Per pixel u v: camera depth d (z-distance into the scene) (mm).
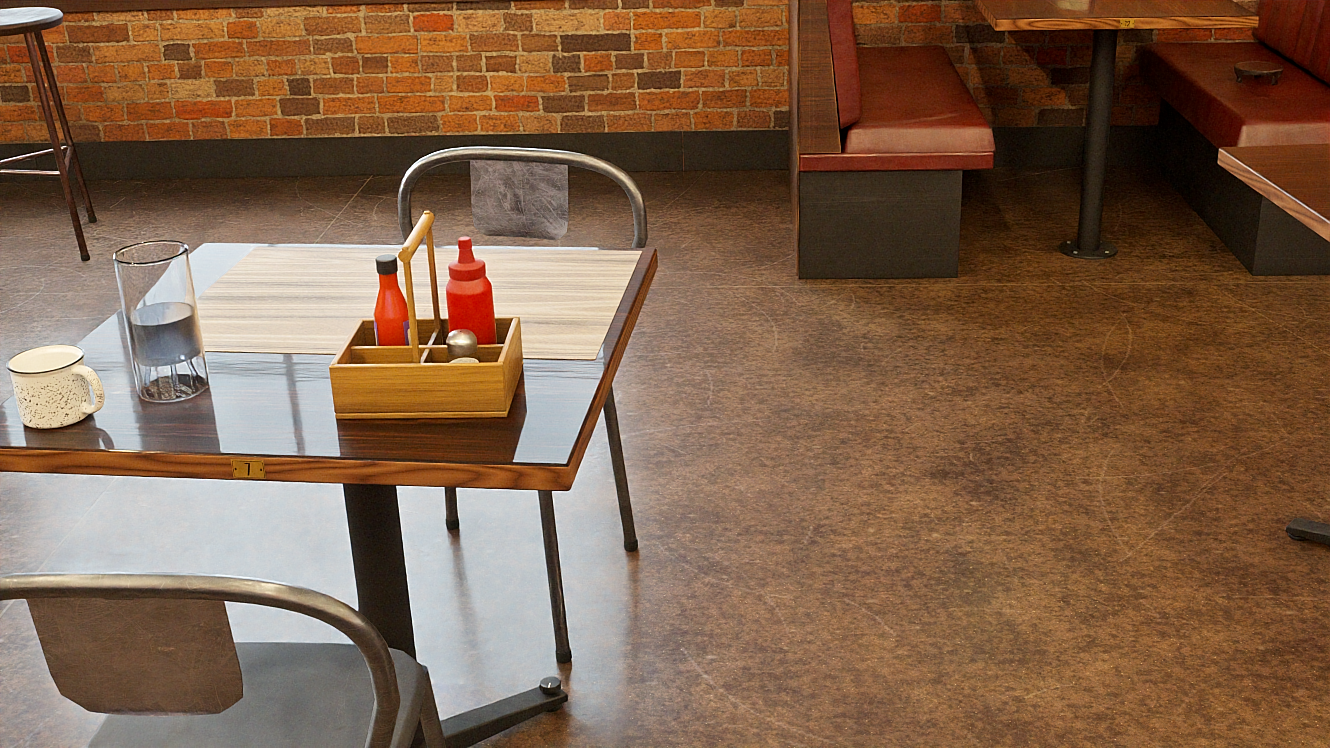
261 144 5575
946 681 2553
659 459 3361
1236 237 4481
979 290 4293
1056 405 3563
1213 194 4707
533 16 5338
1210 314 4072
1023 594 2799
